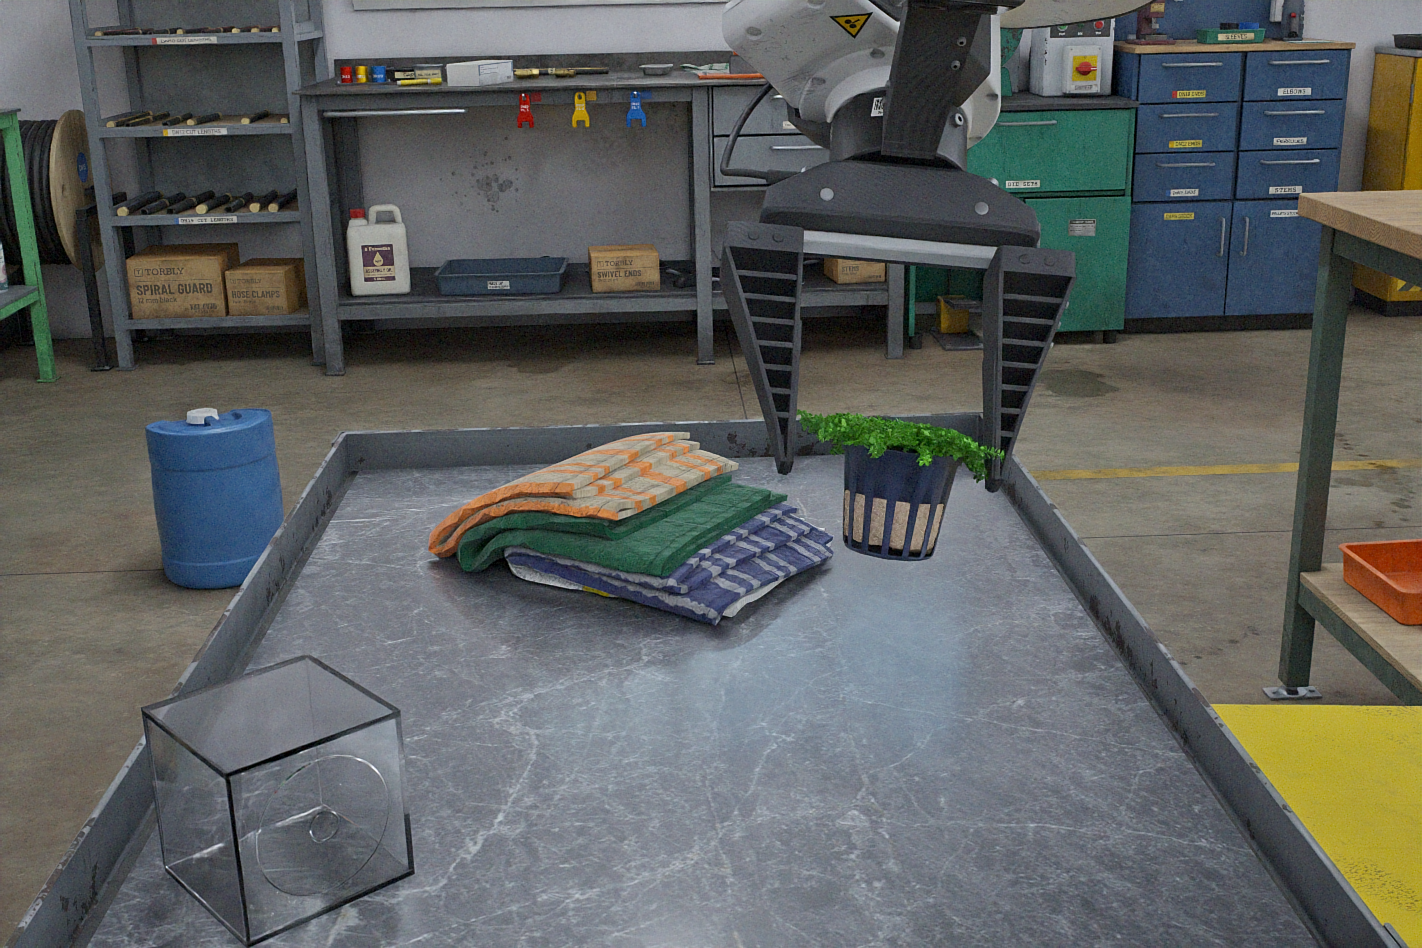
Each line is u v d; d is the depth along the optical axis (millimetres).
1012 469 1107
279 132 4939
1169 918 613
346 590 960
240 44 5322
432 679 836
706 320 5015
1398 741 942
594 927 615
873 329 5506
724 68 5307
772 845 670
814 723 778
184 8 5279
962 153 656
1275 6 5397
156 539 3565
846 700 802
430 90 4718
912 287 5120
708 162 4865
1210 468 3909
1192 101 5082
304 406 4659
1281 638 2919
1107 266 5109
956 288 5684
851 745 755
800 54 648
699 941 604
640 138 5506
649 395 4701
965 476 1152
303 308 5262
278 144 5427
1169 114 5054
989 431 622
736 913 622
